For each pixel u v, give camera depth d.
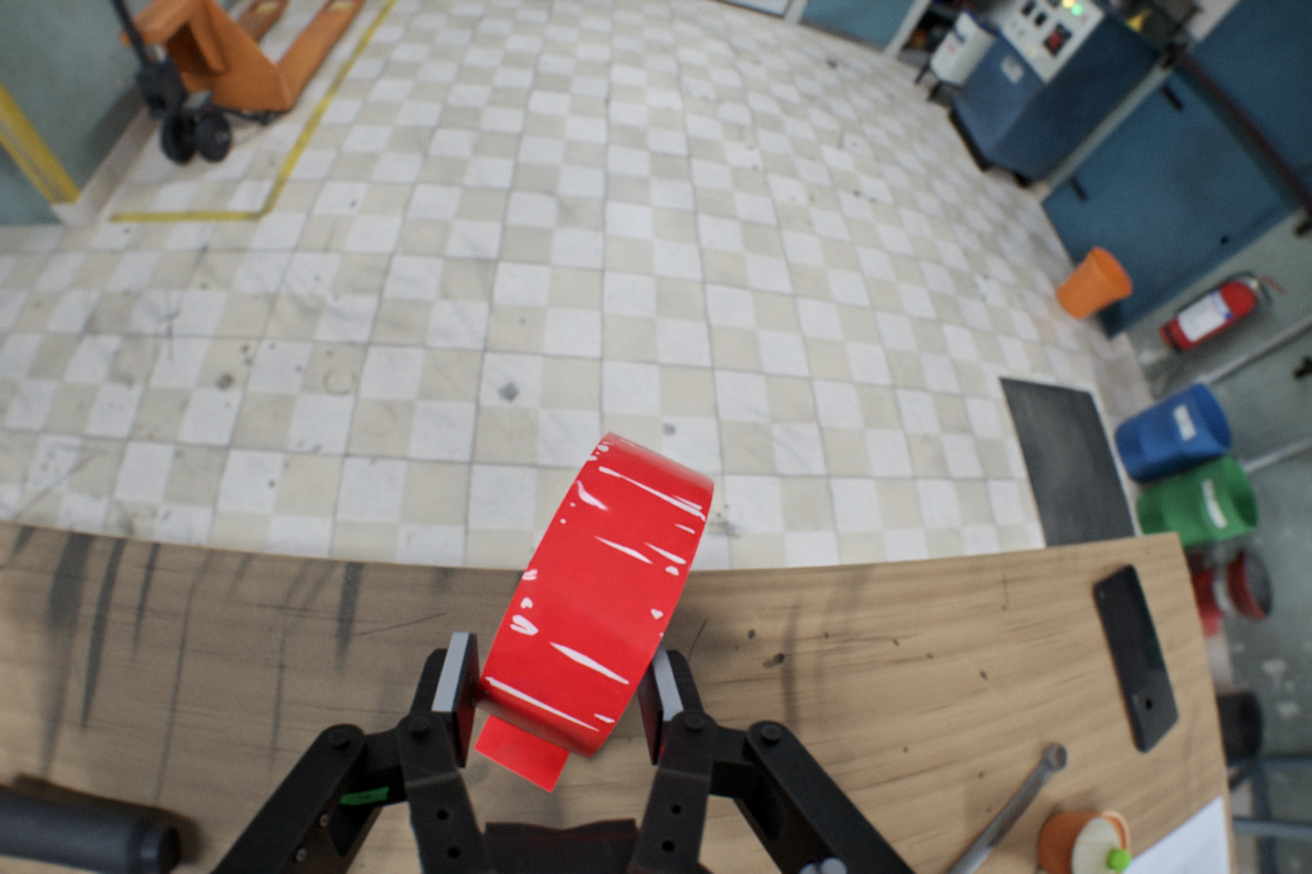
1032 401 1.772
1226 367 1.537
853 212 1.942
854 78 2.524
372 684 0.234
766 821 0.112
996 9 2.524
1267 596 1.286
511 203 1.542
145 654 0.203
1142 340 1.955
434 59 1.781
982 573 0.350
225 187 1.322
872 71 2.643
